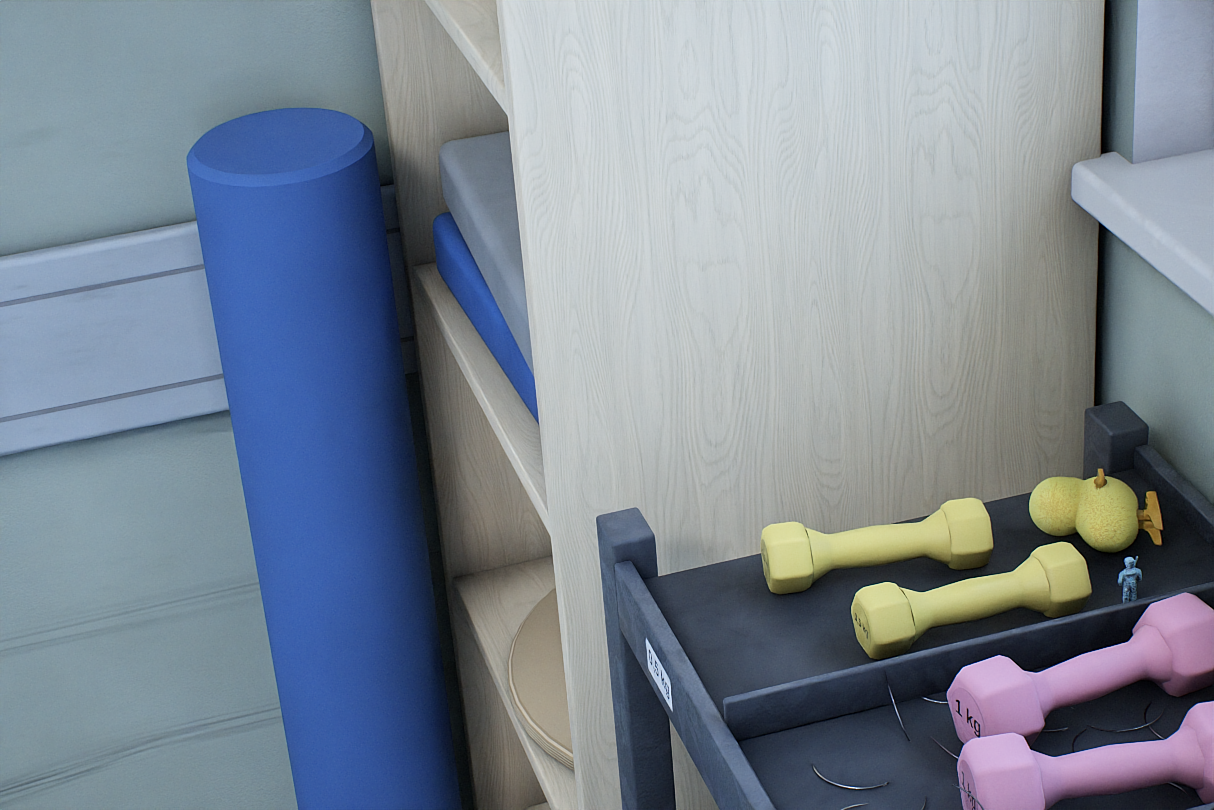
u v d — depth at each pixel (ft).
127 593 7.216
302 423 6.455
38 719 7.324
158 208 6.698
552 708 6.602
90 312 6.709
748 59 5.069
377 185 6.364
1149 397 5.538
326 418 6.455
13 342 6.684
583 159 5.064
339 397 6.439
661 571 5.595
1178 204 5.182
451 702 7.731
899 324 5.476
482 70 5.260
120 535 7.122
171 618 7.297
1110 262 5.593
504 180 6.311
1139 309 5.495
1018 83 5.281
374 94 6.728
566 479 5.408
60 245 6.665
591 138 5.048
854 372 5.499
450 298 6.619
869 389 5.532
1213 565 5.021
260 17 6.536
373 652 6.833
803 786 4.483
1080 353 5.656
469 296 6.360
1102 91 5.452
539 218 5.097
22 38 6.378
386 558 6.727
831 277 5.368
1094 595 4.958
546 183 5.065
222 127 6.431
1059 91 5.320
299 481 6.545
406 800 7.104
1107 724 4.579
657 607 4.947
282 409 6.442
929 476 5.692
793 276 5.339
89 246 6.634
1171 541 5.112
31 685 7.264
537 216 5.093
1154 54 5.270
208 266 6.368
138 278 6.702
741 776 4.439
